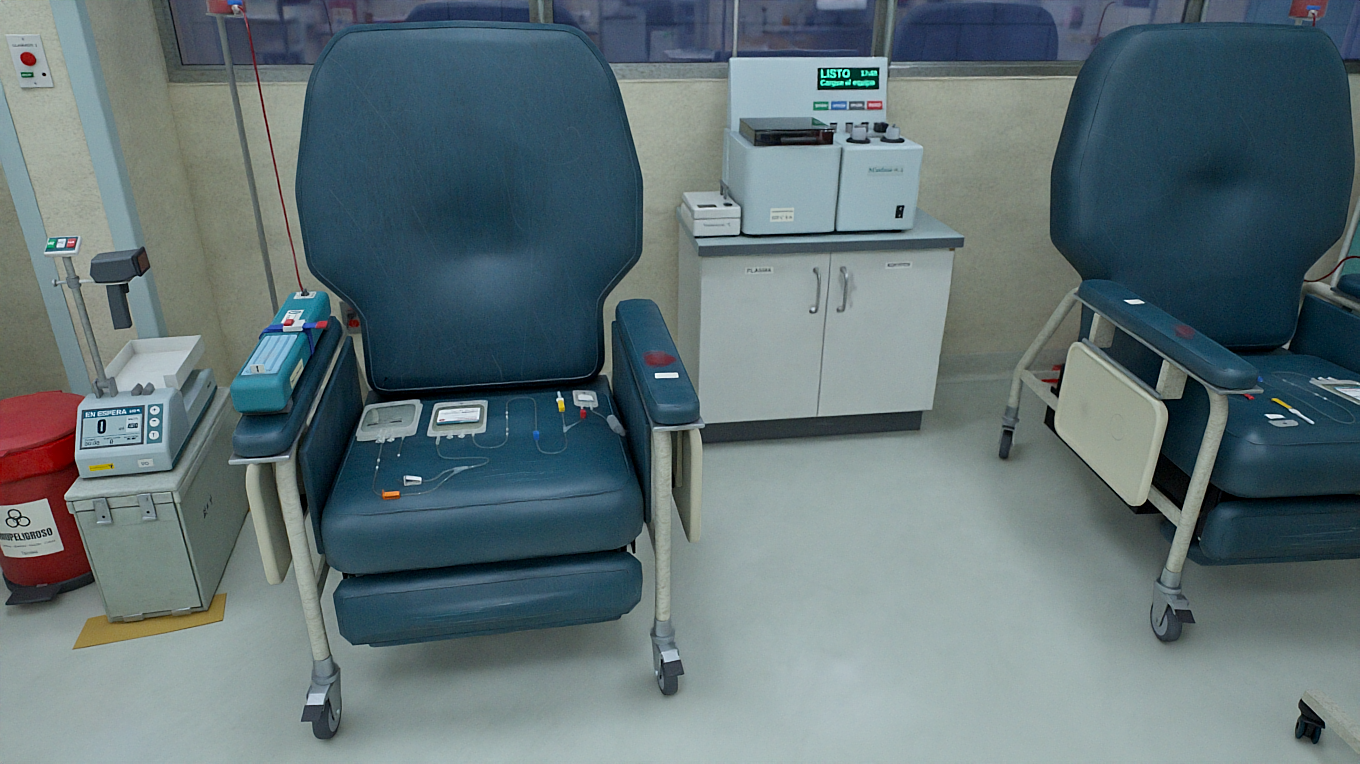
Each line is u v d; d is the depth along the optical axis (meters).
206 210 2.730
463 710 1.846
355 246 2.023
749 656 1.998
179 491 1.976
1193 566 2.316
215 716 1.825
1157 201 2.296
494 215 2.085
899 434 2.961
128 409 1.987
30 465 2.022
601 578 1.734
